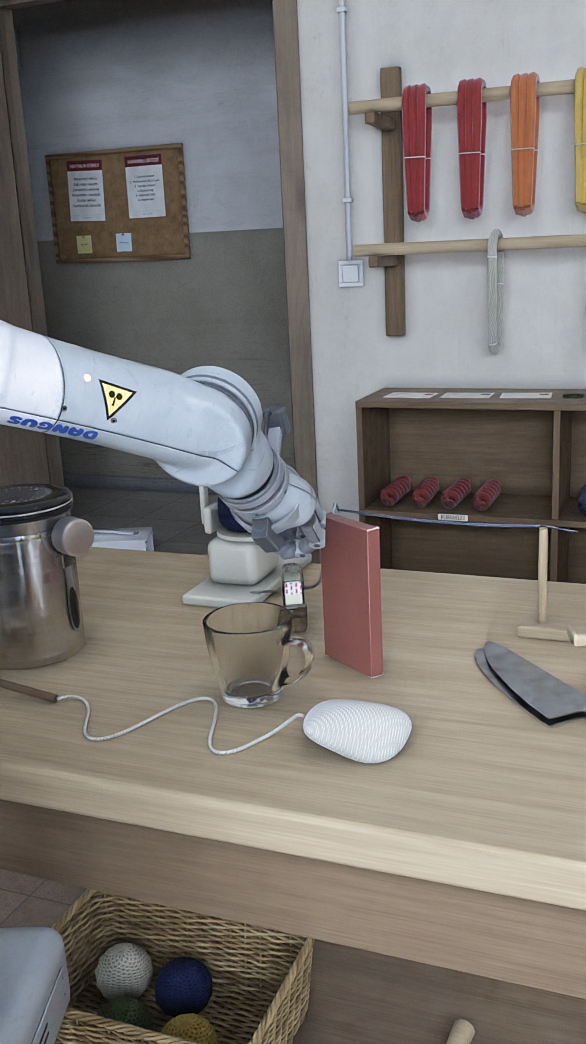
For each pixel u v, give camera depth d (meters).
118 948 1.365
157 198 4.880
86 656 1.102
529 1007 1.335
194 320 4.994
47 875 0.946
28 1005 0.711
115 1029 1.165
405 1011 1.337
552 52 2.784
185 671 1.051
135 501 5.117
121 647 1.124
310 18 2.995
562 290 2.940
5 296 3.483
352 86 3.003
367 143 3.031
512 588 1.265
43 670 1.069
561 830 0.737
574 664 1.028
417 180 2.768
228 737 0.902
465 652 1.070
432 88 2.923
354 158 3.057
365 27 2.945
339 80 3.012
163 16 4.643
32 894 1.940
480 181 2.767
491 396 2.919
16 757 0.881
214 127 4.695
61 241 5.135
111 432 0.665
